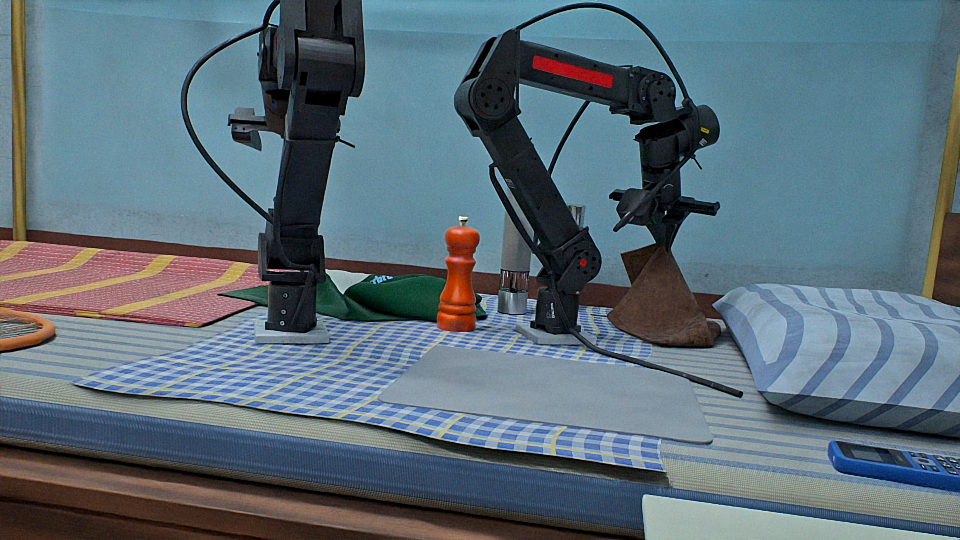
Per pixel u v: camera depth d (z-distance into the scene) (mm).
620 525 622
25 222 1640
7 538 690
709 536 189
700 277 1442
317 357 876
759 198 1406
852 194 1377
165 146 1603
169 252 1631
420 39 1482
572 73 1008
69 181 1653
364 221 1546
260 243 945
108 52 1601
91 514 672
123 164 1625
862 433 740
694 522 197
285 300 934
